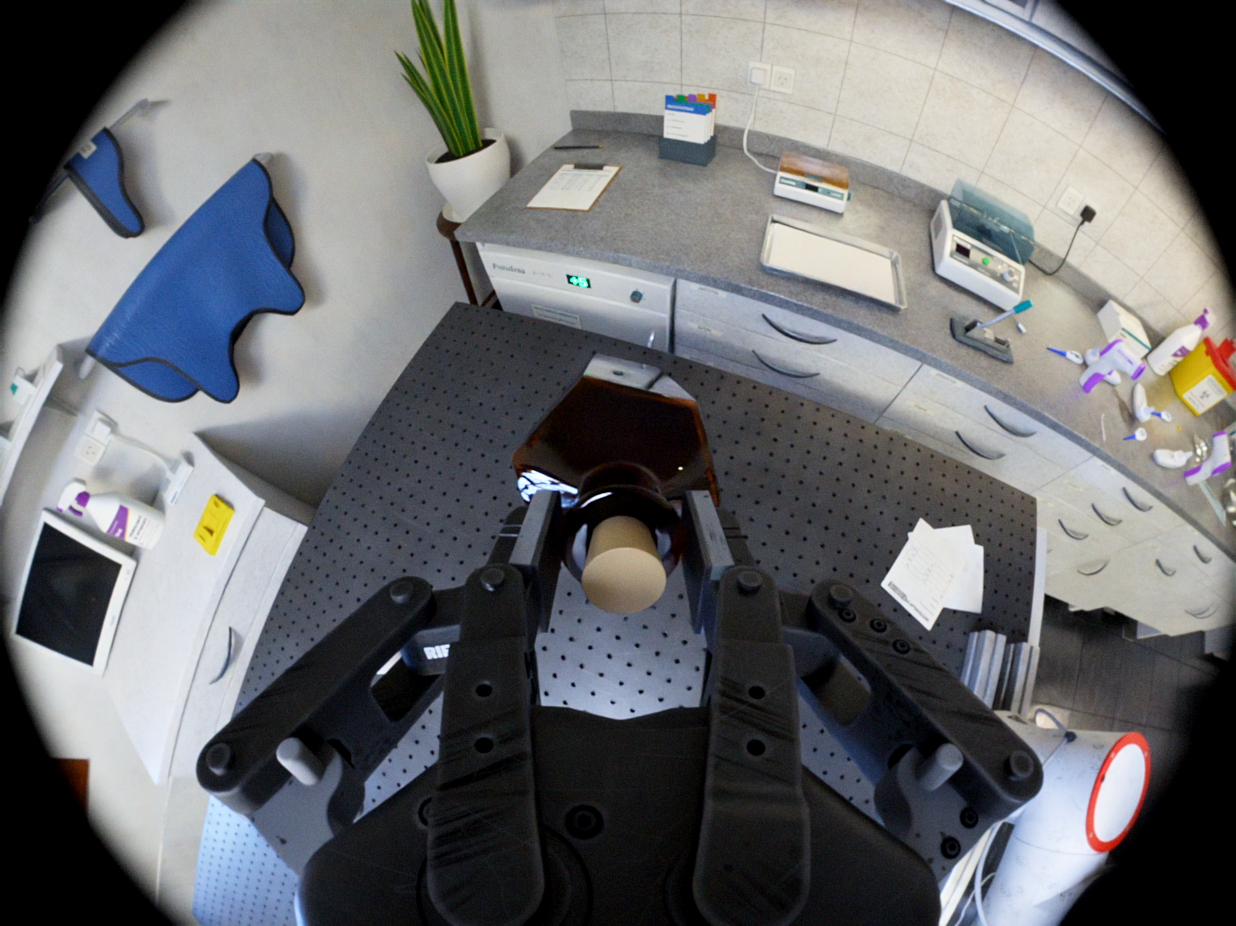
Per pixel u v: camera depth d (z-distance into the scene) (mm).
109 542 513
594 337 666
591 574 96
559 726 54
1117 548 660
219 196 509
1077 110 329
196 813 693
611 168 862
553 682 462
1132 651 923
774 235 718
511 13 696
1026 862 153
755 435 574
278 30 416
